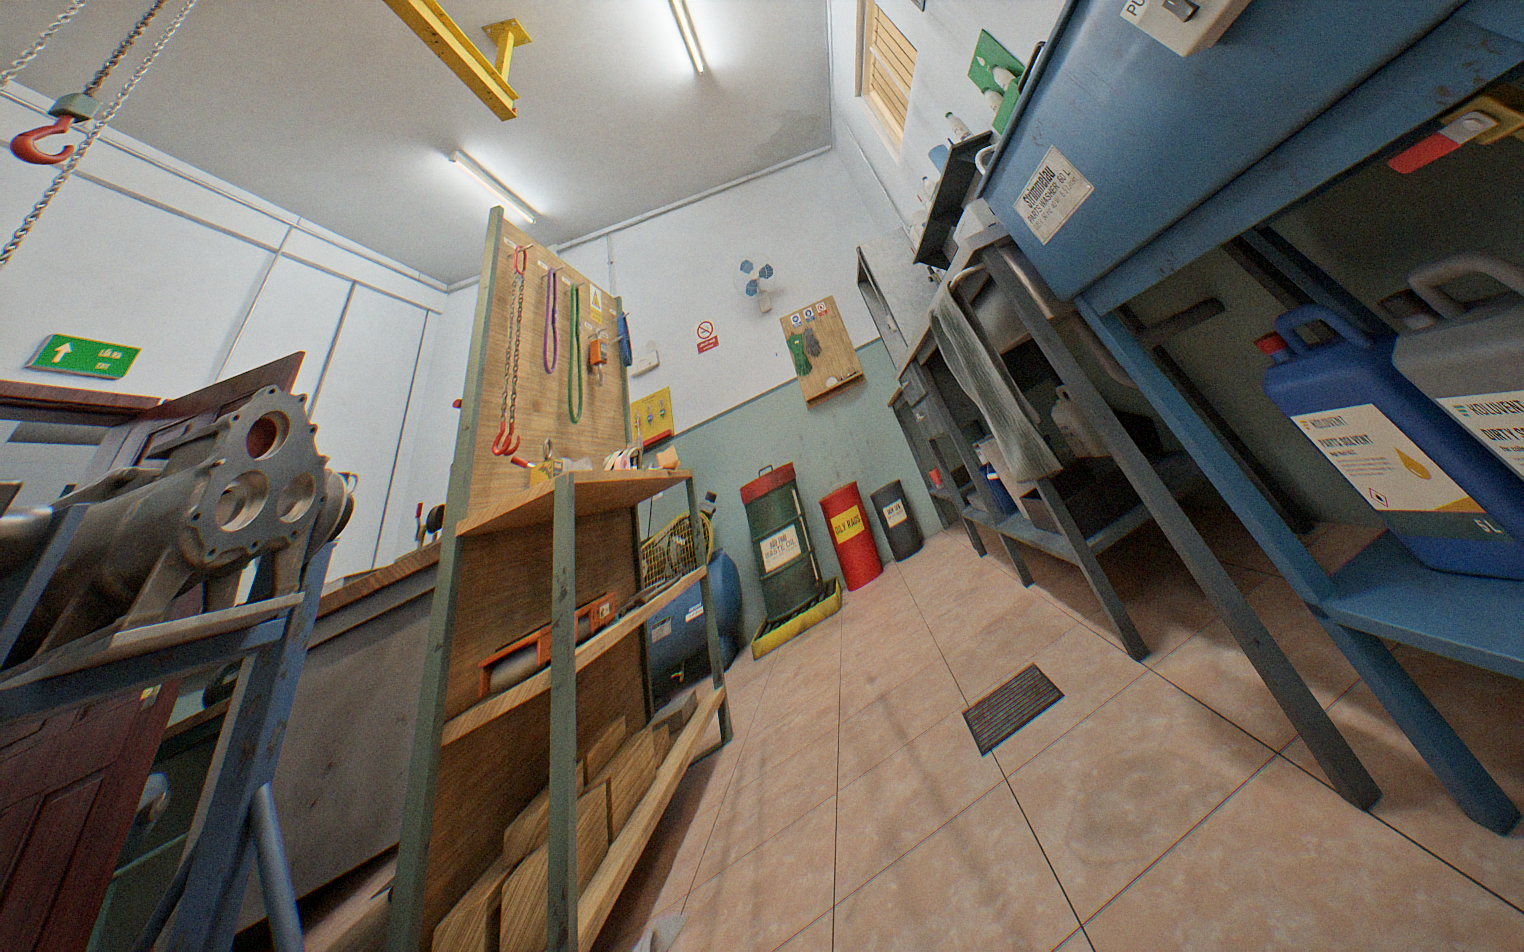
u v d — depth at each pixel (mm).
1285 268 914
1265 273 1003
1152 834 650
